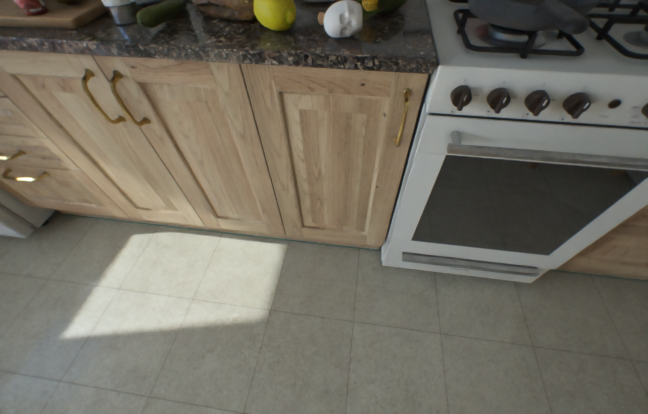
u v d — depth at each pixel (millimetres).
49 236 1330
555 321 1069
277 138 745
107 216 1364
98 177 1000
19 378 967
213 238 1315
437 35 595
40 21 596
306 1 687
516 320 1072
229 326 1068
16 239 1321
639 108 521
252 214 1058
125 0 590
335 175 828
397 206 902
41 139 879
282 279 1184
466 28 618
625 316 1078
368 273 1198
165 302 1127
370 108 642
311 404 914
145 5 690
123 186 1029
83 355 1010
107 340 1040
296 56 531
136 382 956
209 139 783
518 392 929
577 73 490
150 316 1093
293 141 755
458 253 992
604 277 1177
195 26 607
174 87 674
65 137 856
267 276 1193
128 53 573
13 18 597
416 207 824
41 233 1341
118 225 1366
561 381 947
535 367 974
